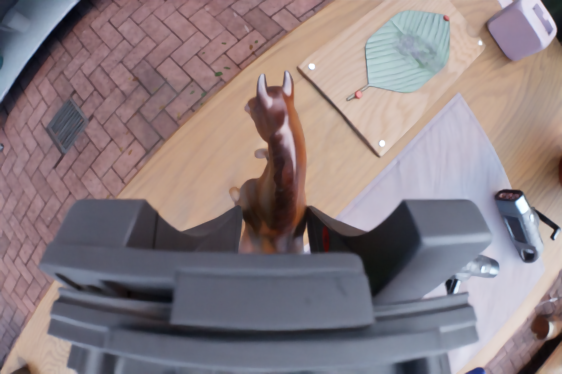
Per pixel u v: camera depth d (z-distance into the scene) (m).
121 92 1.154
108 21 1.111
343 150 0.293
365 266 0.066
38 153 1.164
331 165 0.294
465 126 0.292
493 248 0.310
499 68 0.286
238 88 0.283
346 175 0.295
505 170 0.300
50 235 1.211
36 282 1.235
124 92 1.153
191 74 1.156
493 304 0.320
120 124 1.168
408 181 0.297
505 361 1.390
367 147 0.293
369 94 0.279
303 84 0.285
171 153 0.288
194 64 1.152
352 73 0.277
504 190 0.286
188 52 1.144
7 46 0.881
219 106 0.285
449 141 0.294
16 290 1.238
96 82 1.141
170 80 1.155
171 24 1.125
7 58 0.890
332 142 0.292
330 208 0.298
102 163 1.183
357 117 0.282
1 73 0.897
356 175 0.296
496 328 0.325
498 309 0.321
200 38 1.138
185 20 1.126
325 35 0.279
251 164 0.292
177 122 1.176
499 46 0.282
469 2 0.275
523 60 0.284
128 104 1.160
